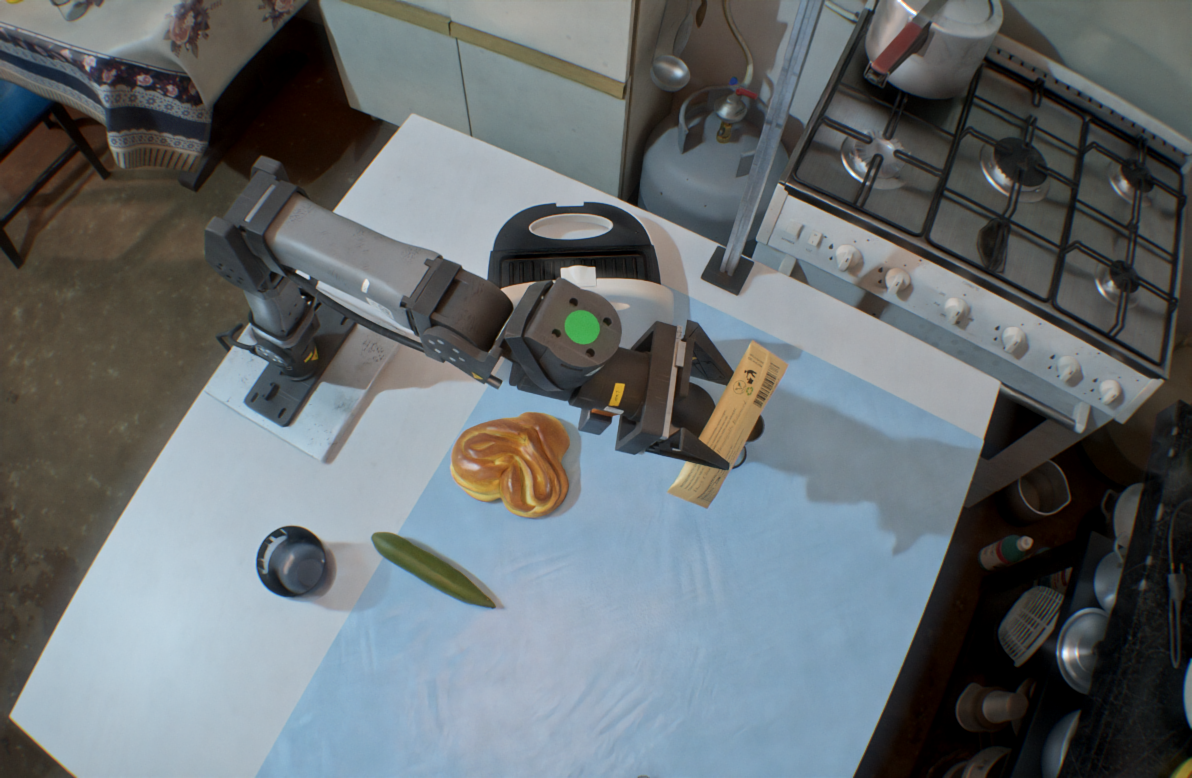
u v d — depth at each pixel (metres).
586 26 1.564
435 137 1.282
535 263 1.150
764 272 1.202
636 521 1.055
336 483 1.063
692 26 1.883
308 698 0.954
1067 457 2.037
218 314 2.129
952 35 1.175
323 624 0.992
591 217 1.176
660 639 0.999
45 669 0.942
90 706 0.929
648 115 1.962
